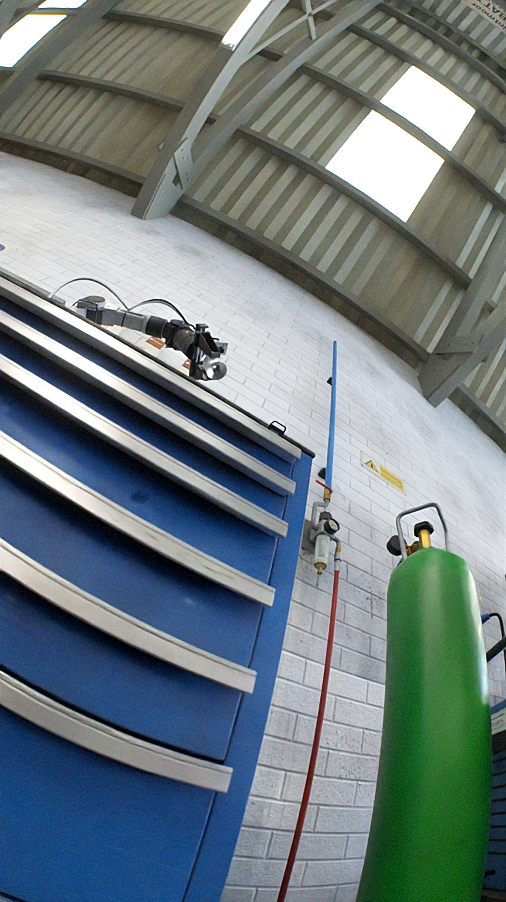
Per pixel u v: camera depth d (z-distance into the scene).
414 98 2.512
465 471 2.360
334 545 1.172
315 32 1.935
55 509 0.286
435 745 0.388
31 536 0.260
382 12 1.997
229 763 0.222
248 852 0.459
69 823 0.139
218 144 2.524
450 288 3.220
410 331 3.326
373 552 1.251
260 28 1.315
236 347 1.698
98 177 2.776
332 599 0.961
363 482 1.507
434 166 2.804
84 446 0.342
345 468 1.501
